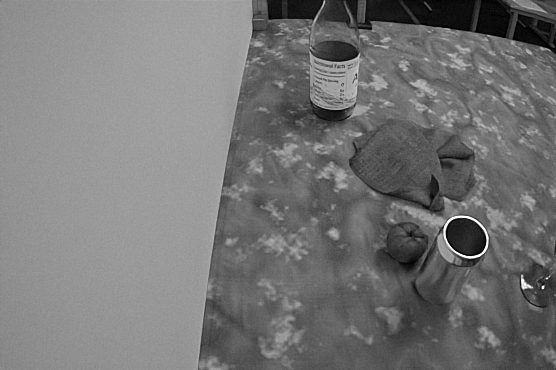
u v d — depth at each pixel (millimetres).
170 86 348
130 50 250
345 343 437
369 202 582
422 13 3214
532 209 555
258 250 532
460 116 722
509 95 783
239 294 487
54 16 148
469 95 775
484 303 454
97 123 211
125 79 247
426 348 422
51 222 162
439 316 450
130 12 240
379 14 3138
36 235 148
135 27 253
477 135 682
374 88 787
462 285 414
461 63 875
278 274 506
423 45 934
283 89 789
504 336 417
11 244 128
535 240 513
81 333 180
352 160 629
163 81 328
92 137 205
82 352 177
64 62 166
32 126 144
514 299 451
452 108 740
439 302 446
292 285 494
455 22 3116
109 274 224
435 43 946
